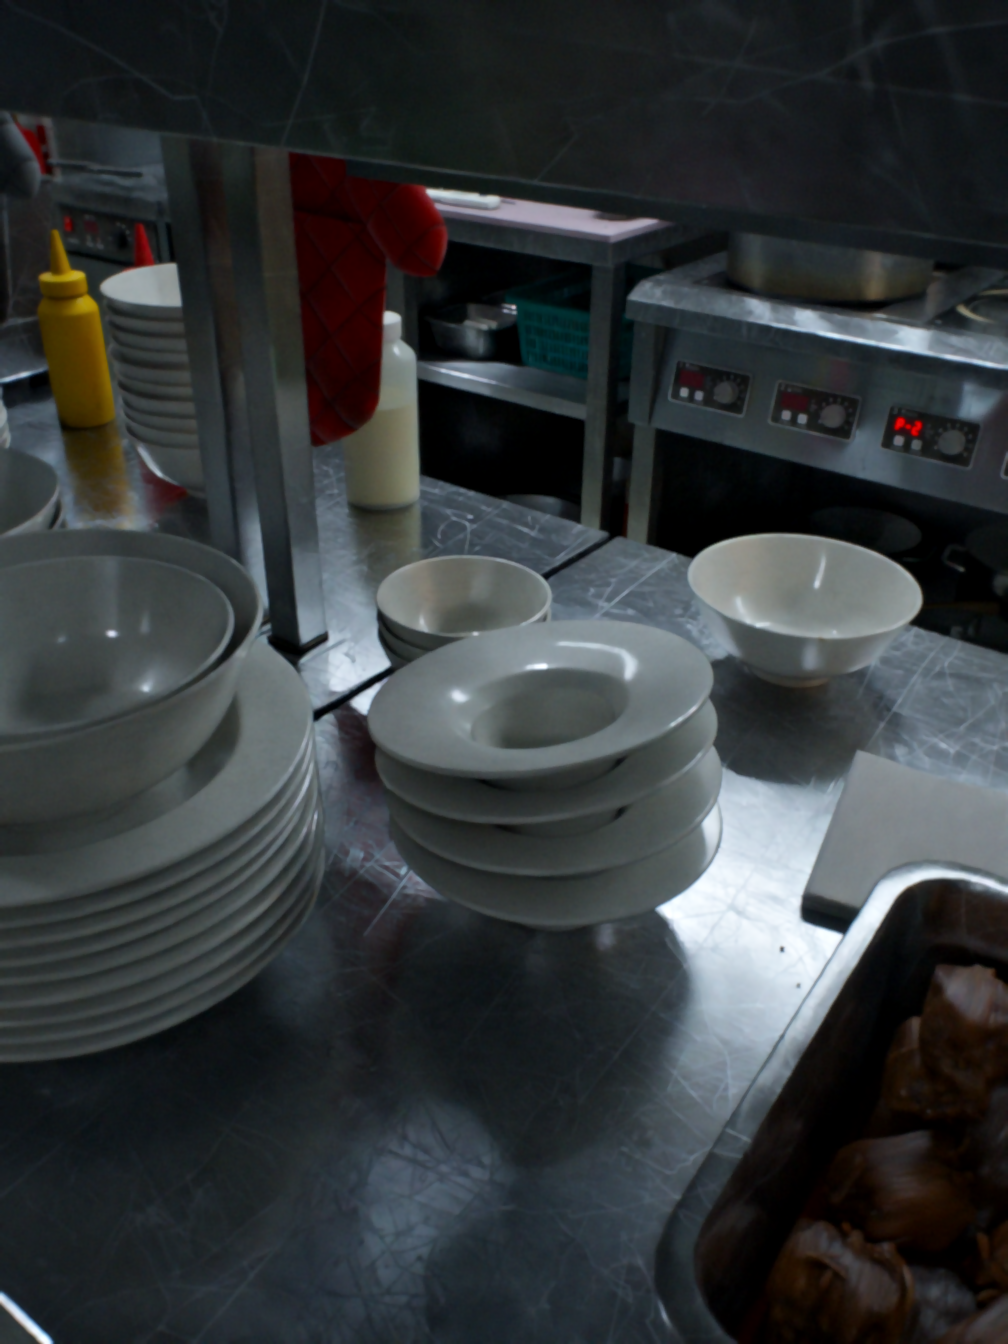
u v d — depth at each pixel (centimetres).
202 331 78.9
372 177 46.7
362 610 93.4
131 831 50.3
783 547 90.1
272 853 53.7
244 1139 51.8
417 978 60.0
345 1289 46.0
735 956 61.6
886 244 35.9
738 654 81.5
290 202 73.1
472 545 103.8
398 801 60.0
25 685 58.7
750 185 13.1
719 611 79.5
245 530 86.5
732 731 79.4
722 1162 39.5
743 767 75.9
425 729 58.9
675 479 216.9
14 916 46.8
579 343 212.1
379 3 15.0
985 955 52.4
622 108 13.7
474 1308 45.4
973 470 168.6
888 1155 45.3
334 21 15.6
